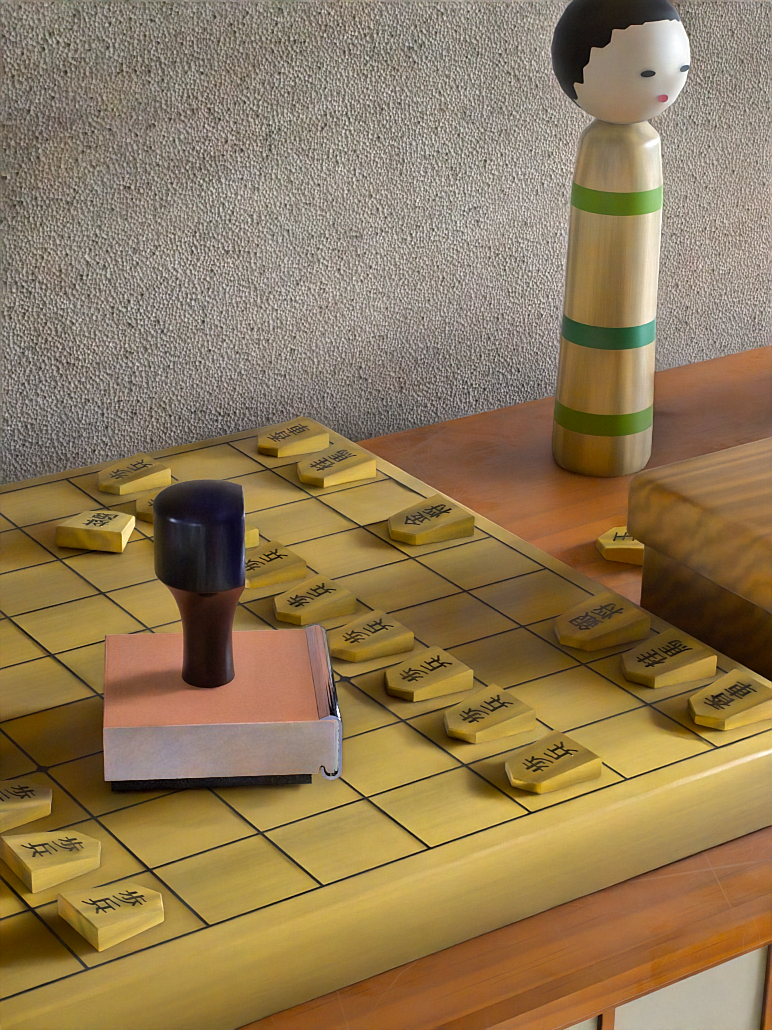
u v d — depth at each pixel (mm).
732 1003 783
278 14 998
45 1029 609
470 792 713
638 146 972
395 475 946
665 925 702
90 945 634
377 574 858
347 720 754
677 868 731
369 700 767
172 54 976
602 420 1015
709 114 1161
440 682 769
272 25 999
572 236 997
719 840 742
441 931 683
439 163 1075
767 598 809
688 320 1203
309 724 706
